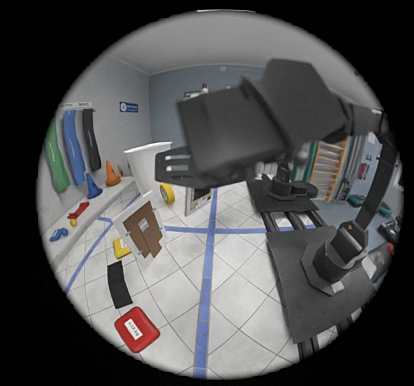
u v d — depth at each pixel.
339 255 0.225
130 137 1.326
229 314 0.233
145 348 0.116
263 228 0.521
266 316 0.218
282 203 0.608
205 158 0.056
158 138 1.880
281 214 0.602
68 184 0.515
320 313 0.158
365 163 1.691
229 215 0.603
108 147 0.978
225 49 0.877
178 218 0.577
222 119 0.052
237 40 0.682
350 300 0.147
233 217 0.590
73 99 0.363
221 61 1.190
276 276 0.324
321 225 0.457
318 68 0.798
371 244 1.033
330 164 1.929
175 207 0.655
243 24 0.419
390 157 0.083
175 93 1.502
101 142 0.863
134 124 1.347
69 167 0.532
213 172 0.061
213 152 0.056
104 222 0.501
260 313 0.228
